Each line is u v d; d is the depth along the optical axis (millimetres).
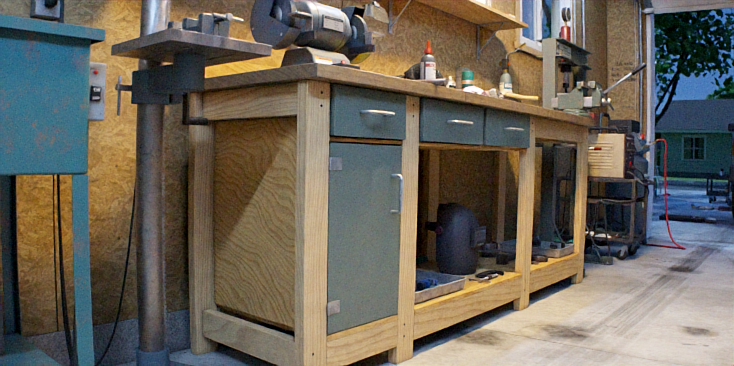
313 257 1591
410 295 1942
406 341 1937
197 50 1357
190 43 1268
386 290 1842
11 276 1460
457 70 3218
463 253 2546
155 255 1540
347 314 1705
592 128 4214
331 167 1620
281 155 1731
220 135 1923
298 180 1574
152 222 1532
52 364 1265
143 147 1519
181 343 1953
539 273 2752
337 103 1619
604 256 3824
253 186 1816
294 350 1635
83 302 1126
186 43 1267
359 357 1754
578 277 3185
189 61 1388
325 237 1624
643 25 5068
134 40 1326
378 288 1811
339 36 1832
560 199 4204
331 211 1639
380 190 1800
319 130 1591
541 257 2885
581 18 4758
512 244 3339
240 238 1862
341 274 1679
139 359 1535
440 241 2573
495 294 2409
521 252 2603
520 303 2607
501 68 3442
